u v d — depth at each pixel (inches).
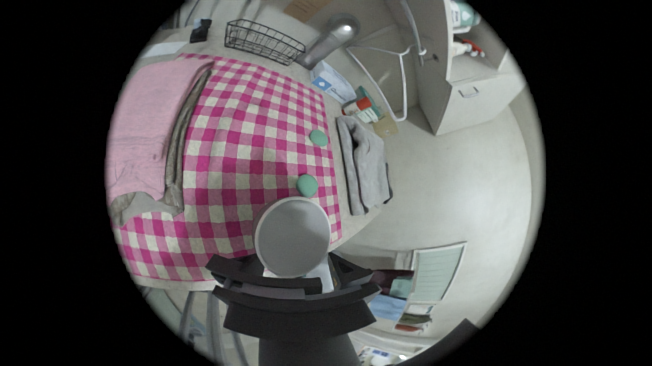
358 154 10.47
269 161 6.00
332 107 13.18
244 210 4.36
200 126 2.81
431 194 20.85
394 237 27.26
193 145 2.55
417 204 23.78
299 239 4.98
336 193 9.77
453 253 10.24
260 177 5.43
